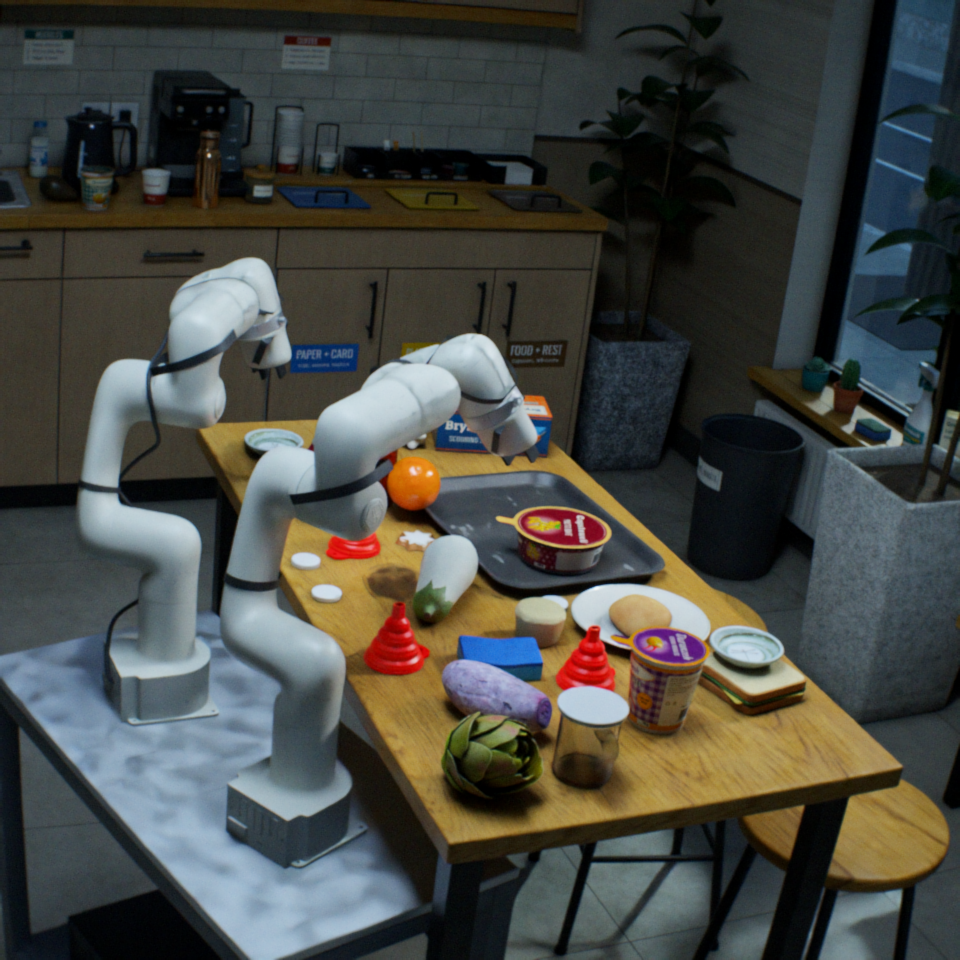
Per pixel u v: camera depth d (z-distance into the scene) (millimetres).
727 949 2945
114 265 4155
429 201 4557
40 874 2888
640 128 5265
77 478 4354
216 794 1972
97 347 4228
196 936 2332
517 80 5008
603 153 4930
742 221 4993
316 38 4694
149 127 4603
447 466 2587
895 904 3128
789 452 4381
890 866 2150
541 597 2186
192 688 2119
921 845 2207
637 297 5526
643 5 5084
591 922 2987
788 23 4675
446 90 4929
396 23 4774
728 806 1765
